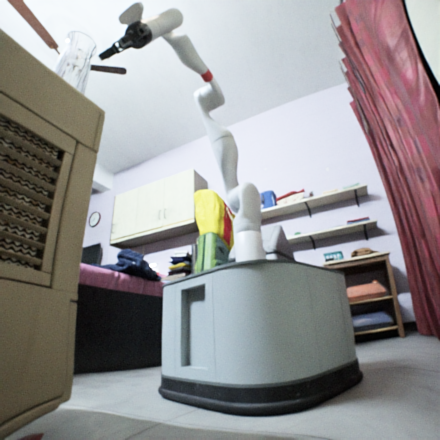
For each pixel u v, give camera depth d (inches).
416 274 67.70
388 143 64.06
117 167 186.38
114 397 25.45
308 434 14.06
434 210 43.32
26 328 11.69
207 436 14.76
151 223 137.42
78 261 15.38
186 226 133.27
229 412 19.36
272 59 116.77
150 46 107.38
